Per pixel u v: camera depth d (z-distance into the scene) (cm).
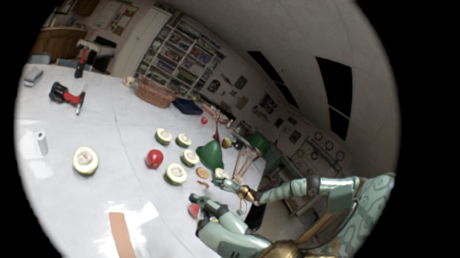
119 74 218.1
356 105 68.8
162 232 27.1
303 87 185.2
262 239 7.4
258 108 390.3
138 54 209.5
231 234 8.7
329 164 203.7
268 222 155.5
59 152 18.1
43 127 13.6
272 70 239.4
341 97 95.2
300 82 179.9
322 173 212.8
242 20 132.5
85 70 64.2
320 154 239.0
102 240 12.4
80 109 37.6
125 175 36.0
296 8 49.8
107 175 30.3
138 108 77.8
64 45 77.0
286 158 281.3
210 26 217.7
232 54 289.8
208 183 62.3
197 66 289.6
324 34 50.2
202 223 10.7
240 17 127.2
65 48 86.8
